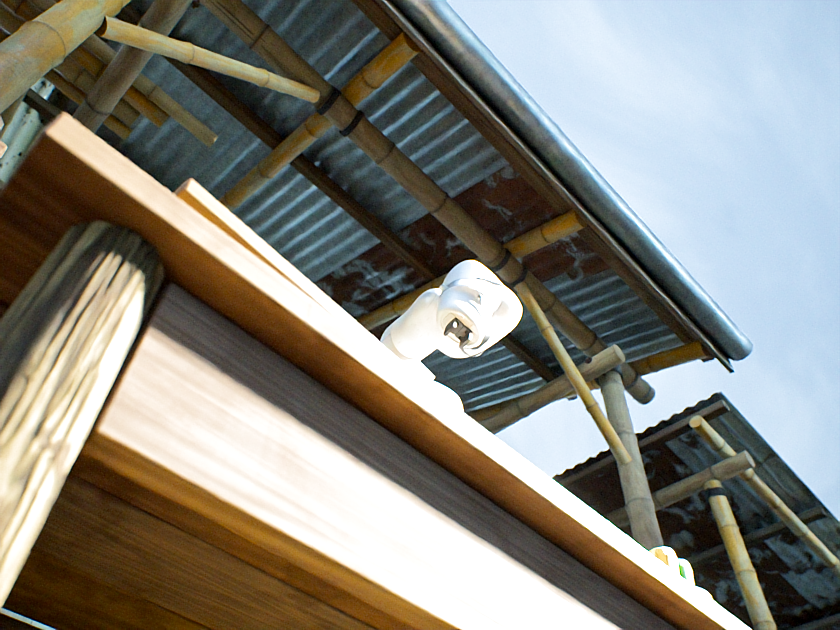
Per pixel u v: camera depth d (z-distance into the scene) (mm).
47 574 684
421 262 3191
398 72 2508
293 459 432
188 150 3066
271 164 2809
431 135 2679
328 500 435
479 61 2284
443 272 3292
